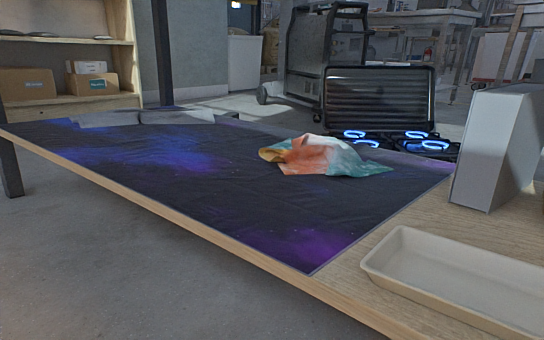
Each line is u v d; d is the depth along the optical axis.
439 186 0.841
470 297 0.476
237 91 4.173
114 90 2.763
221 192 0.771
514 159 0.715
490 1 7.651
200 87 3.709
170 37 3.327
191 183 0.815
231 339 0.755
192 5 3.408
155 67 3.295
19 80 2.339
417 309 0.455
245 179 0.846
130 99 2.847
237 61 4.032
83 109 2.618
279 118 2.868
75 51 2.784
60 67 2.740
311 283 0.507
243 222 0.647
